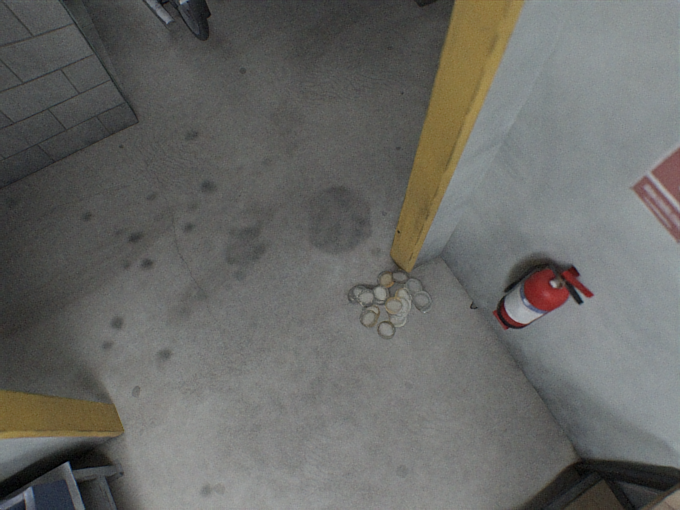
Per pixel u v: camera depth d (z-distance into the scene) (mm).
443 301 2439
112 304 2451
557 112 1239
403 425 2214
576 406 1956
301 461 2160
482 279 2197
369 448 2178
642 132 1020
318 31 3162
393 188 2698
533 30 1019
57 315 2431
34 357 2348
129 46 3140
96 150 2817
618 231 1247
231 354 2346
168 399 2269
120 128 2853
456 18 1051
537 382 2205
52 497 1605
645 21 896
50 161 2766
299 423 2221
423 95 2948
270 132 2852
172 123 2884
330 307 2432
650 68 929
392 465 2150
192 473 2144
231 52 3099
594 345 1618
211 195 2691
